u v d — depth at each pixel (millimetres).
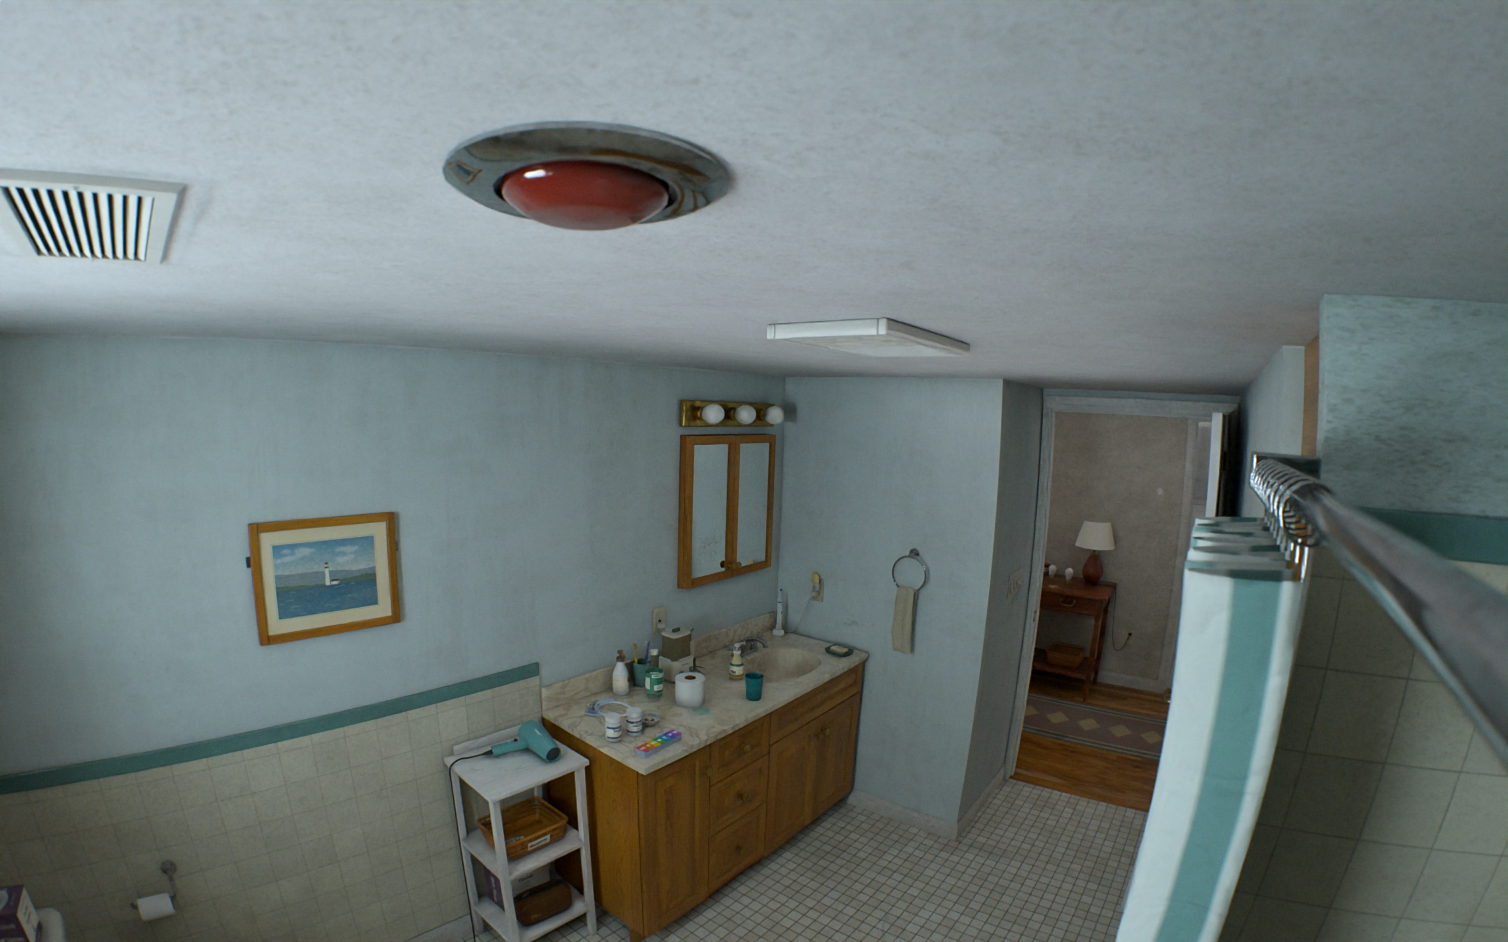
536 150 368
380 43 243
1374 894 489
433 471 1915
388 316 1168
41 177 282
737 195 495
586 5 233
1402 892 465
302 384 1576
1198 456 6440
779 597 3220
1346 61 185
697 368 2797
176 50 206
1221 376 1694
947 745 2782
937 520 2806
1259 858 599
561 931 2086
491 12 231
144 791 1196
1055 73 264
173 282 698
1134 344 1207
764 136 377
